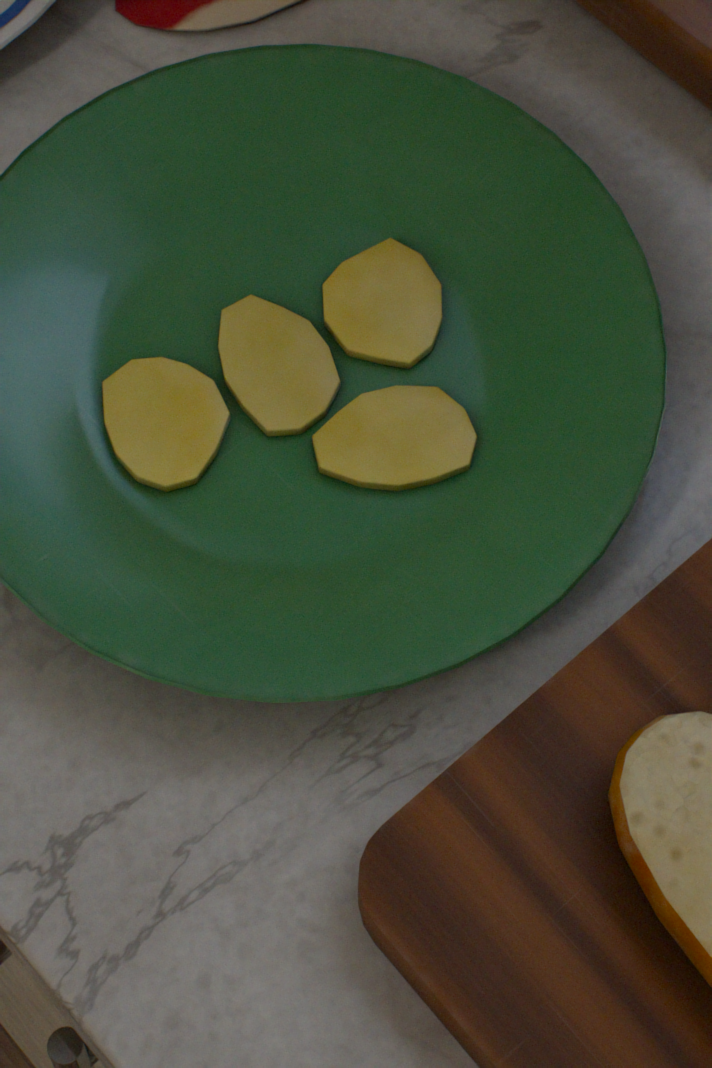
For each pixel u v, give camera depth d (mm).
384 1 753
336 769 601
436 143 698
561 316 664
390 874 568
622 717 592
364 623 606
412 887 566
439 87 706
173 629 604
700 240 698
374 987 569
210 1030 563
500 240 683
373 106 705
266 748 605
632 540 640
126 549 622
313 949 574
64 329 667
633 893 566
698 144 719
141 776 600
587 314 662
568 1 753
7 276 669
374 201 698
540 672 617
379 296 675
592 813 577
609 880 568
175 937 576
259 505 640
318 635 604
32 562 614
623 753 569
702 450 656
